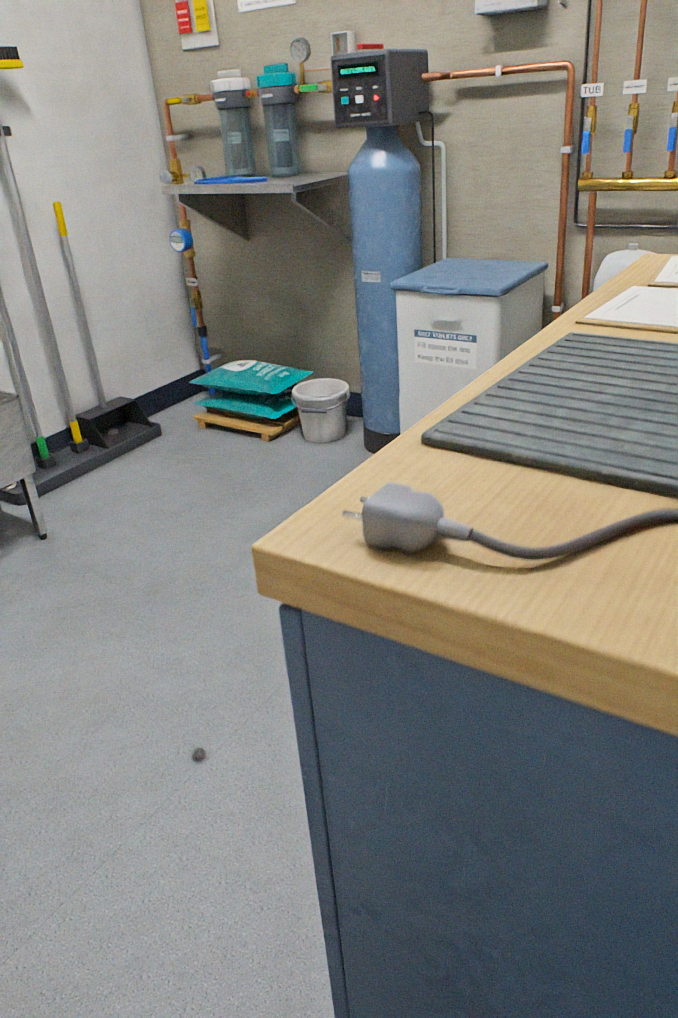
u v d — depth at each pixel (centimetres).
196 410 323.5
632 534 41.7
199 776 145.5
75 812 140.1
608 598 36.7
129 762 150.0
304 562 41.7
